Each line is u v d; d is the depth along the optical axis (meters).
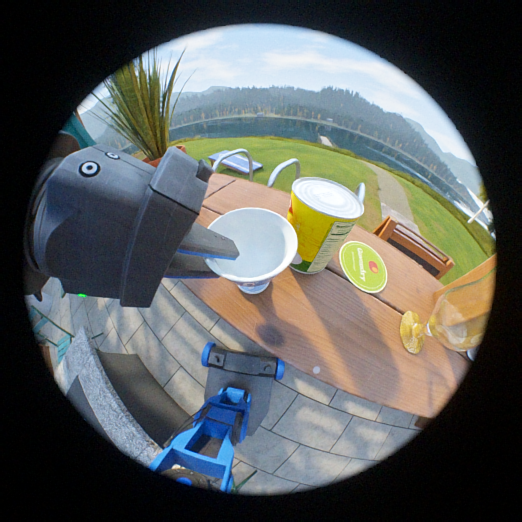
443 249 1.623
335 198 0.119
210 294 0.168
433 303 0.142
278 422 0.636
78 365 0.286
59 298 0.971
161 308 1.136
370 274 0.180
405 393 0.077
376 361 0.113
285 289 0.173
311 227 0.120
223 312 0.156
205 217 0.250
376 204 2.221
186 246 0.078
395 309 0.152
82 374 0.268
